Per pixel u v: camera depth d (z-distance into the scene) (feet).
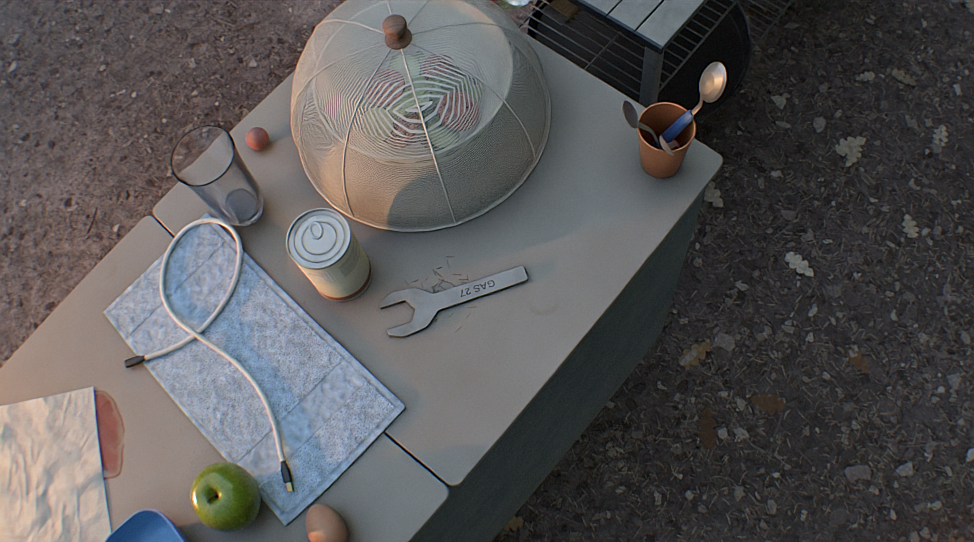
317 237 2.924
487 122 3.077
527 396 2.966
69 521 2.732
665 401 5.537
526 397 2.964
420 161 3.151
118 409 2.965
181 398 2.974
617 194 3.355
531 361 3.031
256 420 2.928
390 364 3.043
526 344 3.064
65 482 2.809
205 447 2.891
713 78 2.920
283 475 2.801
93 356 3.075
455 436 2.901
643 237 3.258
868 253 5.995
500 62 3.425
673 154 3.015
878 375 5.528
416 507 2.775
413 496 2.795
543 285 3.177
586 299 3.142
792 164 6.397
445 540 3.576
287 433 2.904
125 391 3.002
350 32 3.129
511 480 4.077
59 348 3.093
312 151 3.171
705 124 6.612
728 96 5.653
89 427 2.921
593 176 3.399
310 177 3.429
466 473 2.833
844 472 5.207
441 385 2.997
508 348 3.059
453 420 2.931
